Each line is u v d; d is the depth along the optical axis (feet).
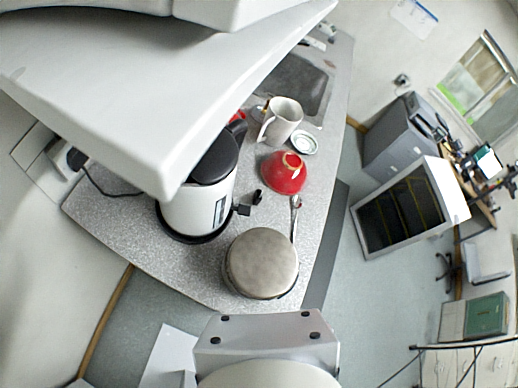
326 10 0.733
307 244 1.776
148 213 1.498
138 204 1.500
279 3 0.265
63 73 0.177
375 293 5.101
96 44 0.214
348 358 4.110
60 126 0.185
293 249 1.356
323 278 4.870
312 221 1.889
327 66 3.486
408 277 5.683
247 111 2.257
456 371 3.079
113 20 0.254
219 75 0.241
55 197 1.209
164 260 1.395
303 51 3.496
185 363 3.239
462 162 5.444
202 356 0.296
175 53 0.241
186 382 2.545
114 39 0.228
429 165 3.570
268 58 0.308
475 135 5.617
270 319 0.420
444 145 5.437
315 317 0.406
